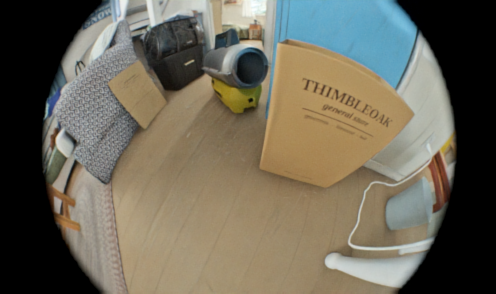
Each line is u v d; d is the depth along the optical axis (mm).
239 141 565
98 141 316
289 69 156
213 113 687
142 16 554
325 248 287
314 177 390
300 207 391
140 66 483
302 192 424
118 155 481
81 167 392
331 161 288
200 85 926
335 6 101
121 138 495
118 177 424
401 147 260
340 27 146
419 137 155
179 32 541
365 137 182
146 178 442
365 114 148
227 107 718
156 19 445
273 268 267
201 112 697
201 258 282
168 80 806
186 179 453
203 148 543
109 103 355
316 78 149
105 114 340
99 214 256
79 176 334
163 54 566
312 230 336
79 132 178
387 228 247
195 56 855
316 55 121
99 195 322
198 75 1034
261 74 511
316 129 229
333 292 151
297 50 126
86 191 296
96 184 356
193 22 568
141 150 535
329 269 229
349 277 175
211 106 729
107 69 252
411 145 210
